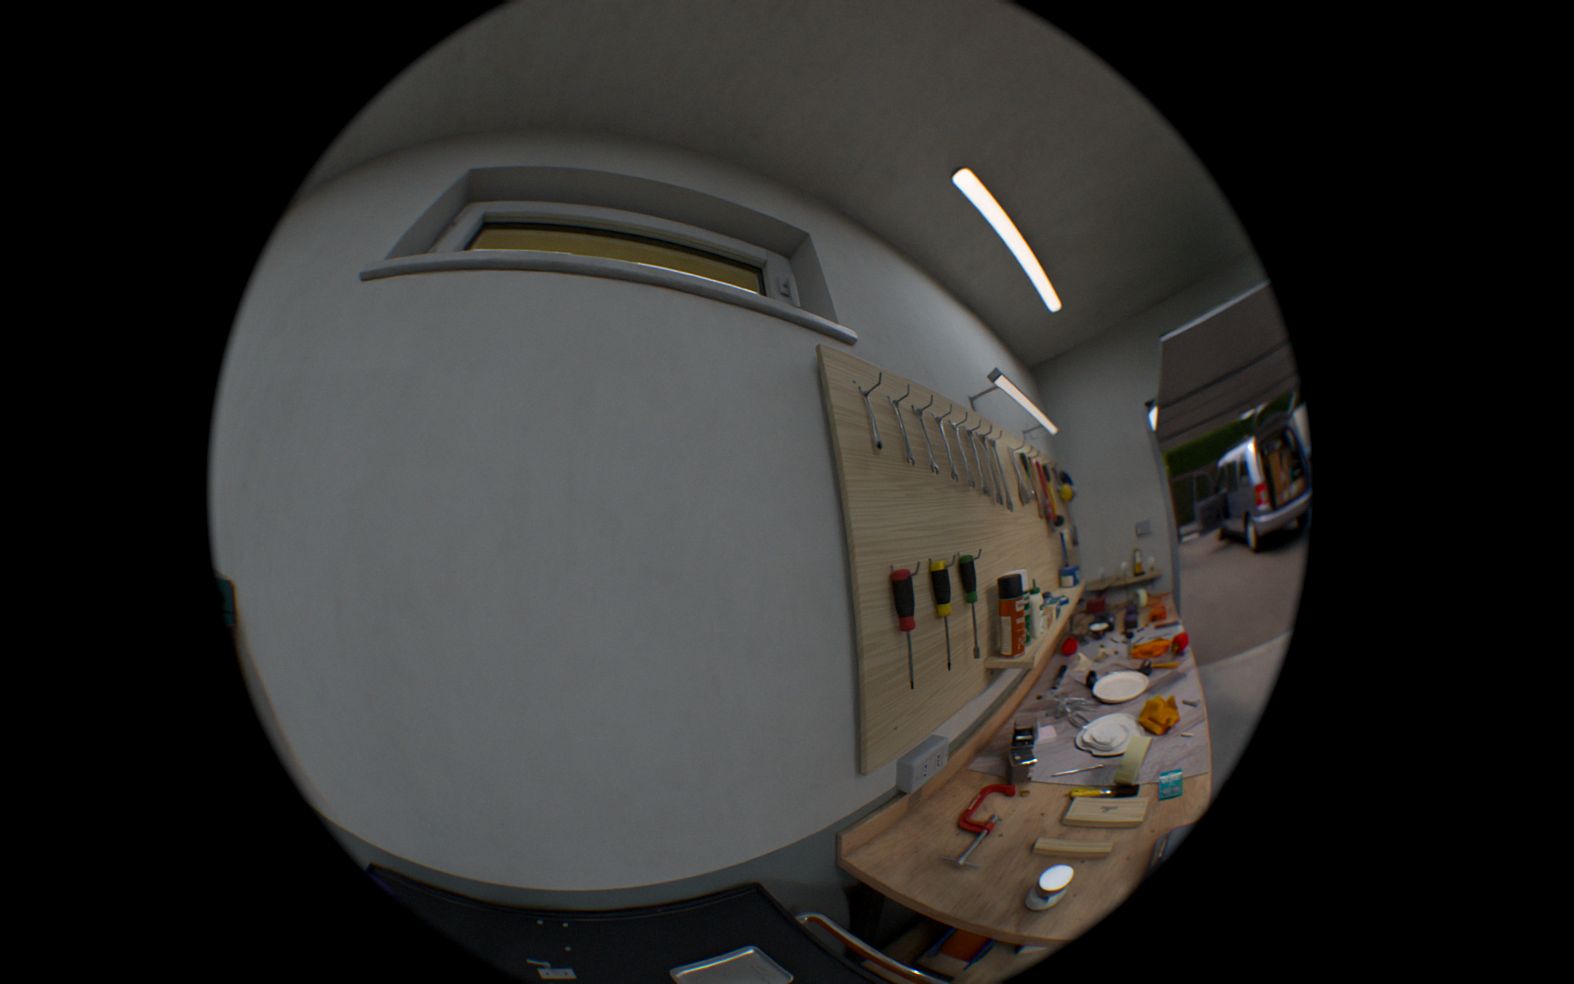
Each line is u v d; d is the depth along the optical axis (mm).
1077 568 982
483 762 194
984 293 1382
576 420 368
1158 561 1061
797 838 329
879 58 311
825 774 389
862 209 989
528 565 302
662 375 442
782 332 585
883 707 433
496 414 317
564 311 389
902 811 407
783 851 309
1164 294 742
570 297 398
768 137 681
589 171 483
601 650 315
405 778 112
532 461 330
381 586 192
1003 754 491
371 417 214
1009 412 1233
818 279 753
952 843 276
